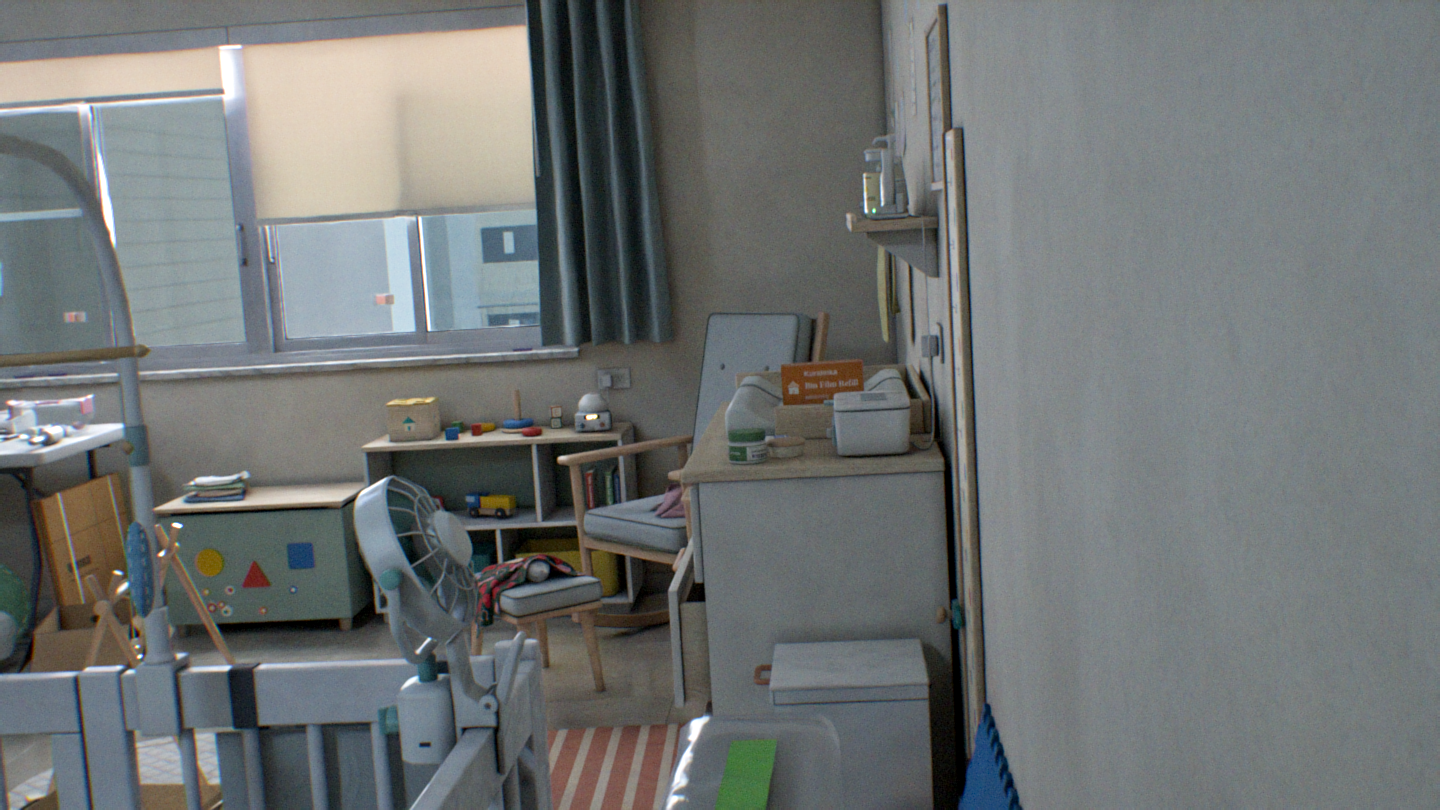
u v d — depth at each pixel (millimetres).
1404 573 575
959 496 2610
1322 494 669
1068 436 1422
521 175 5678
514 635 5319
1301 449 697
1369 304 598
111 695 1613
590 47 5549
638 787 3814
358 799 1635
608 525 4952
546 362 5742
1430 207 532
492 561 5602
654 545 4791
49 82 5756
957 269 2415
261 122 5720
